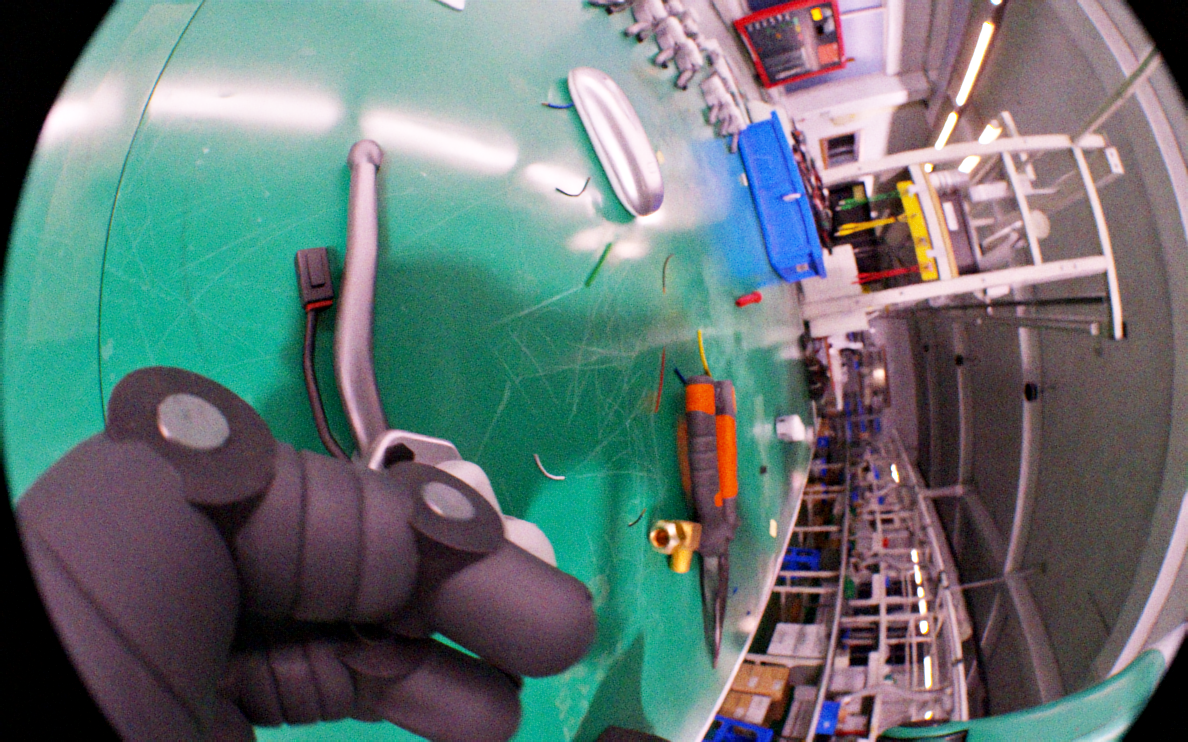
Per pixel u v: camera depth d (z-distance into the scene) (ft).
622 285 0.703
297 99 0.229
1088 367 5.183
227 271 0.193
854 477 19.388
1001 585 8.920
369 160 0.278
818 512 21.583
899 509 16.555
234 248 0.197
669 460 0.761
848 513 14.848
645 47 1.110
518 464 0.441
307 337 0.245
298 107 0.232
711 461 0.762
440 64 0.385
